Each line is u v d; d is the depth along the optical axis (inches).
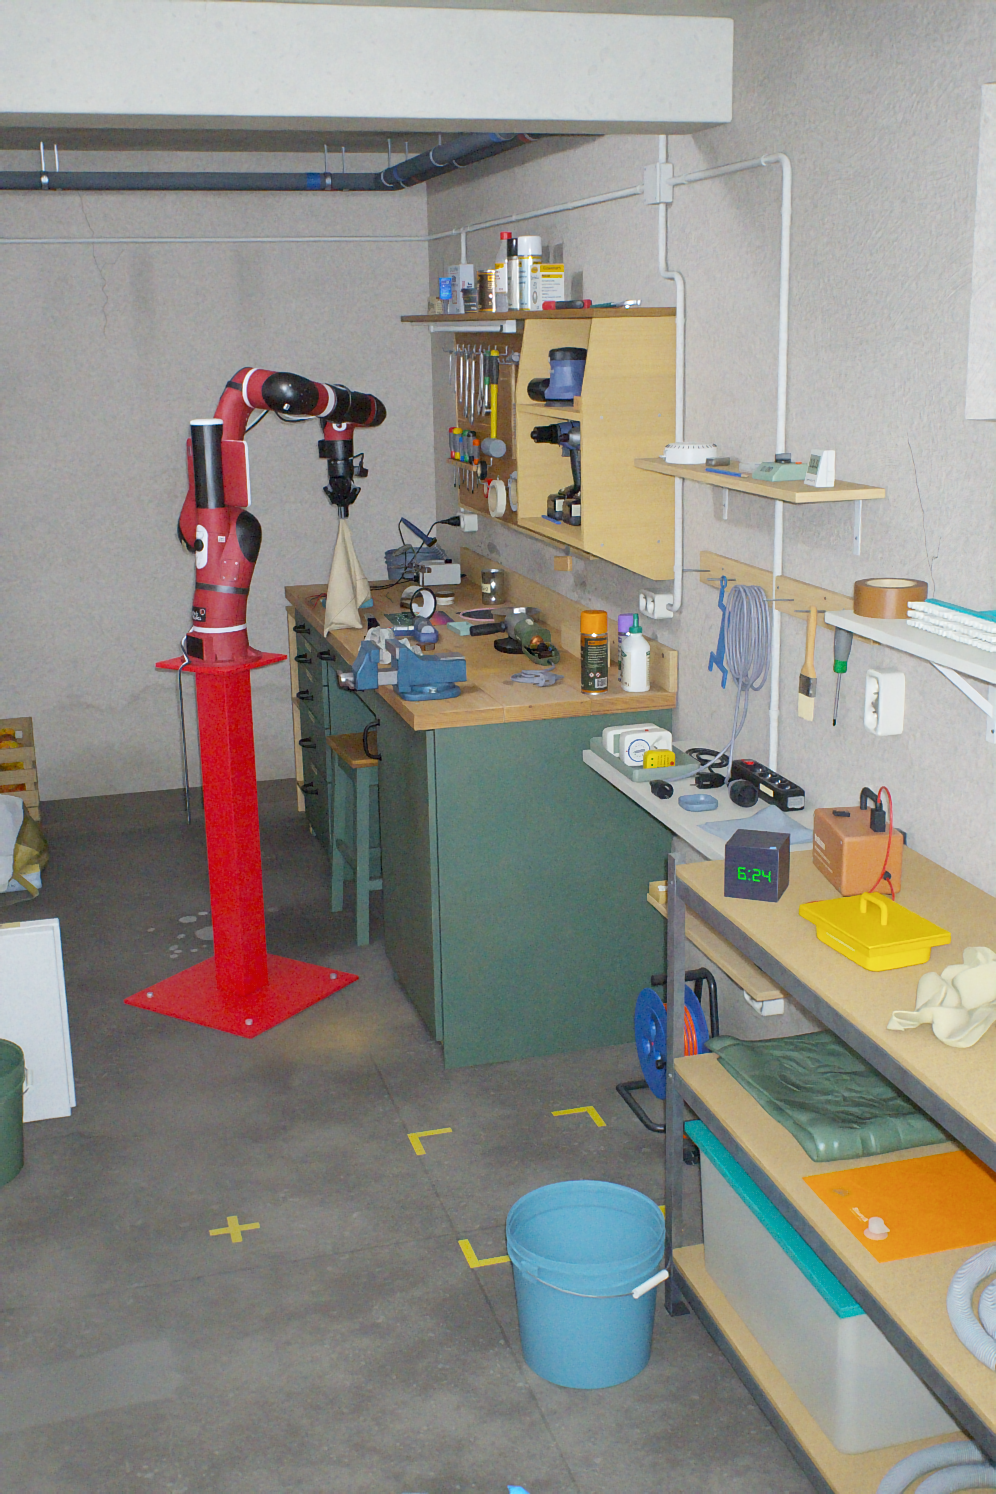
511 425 189.88
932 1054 80.74
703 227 138.22
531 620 169.50
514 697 152.02
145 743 237.48
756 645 130.11
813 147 118.08
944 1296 85.05
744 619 130.04
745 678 133.02
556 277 166.91
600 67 126.71
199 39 118.33
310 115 121.81
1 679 229.67
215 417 169.34
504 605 201.33
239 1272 123.38
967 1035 81.76
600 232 162.71
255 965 173.36
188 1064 158.36
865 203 111.58
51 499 225.71
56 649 230.77
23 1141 139.66
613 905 156.96
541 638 167.93
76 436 224.63
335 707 204.12
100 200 218.25
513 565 203.53
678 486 147.15
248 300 226.58
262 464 232.50
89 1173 138.28
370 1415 106.93
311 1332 115.86
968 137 98.92
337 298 229.84
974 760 104.40
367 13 121.07
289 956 184.97
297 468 234.00
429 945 154.37
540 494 166.45
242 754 167.45
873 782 117.72
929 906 100.88
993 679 85.84
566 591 183.62
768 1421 105.60
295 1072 156.23
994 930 96.76
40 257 217.90
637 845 156.12
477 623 189.67
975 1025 81.84
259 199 223.79
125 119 121.52
